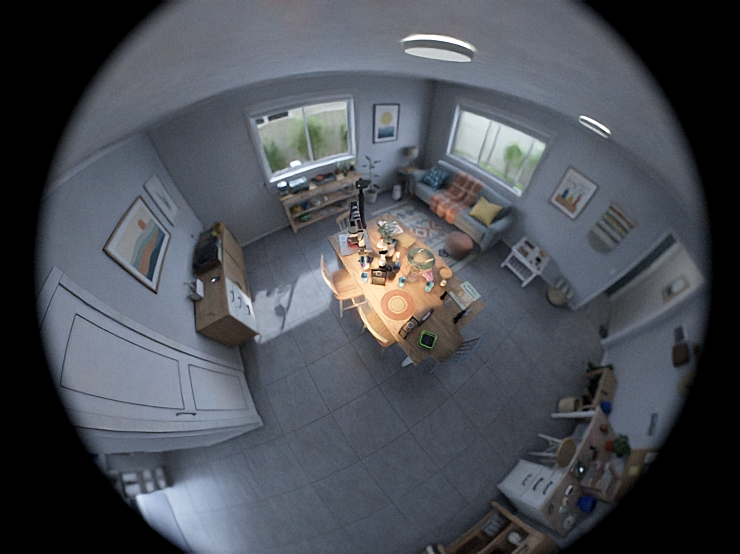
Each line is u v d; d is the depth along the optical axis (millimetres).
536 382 1667
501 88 1409
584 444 645
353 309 2358
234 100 1443
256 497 905
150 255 976
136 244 821
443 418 1563
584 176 1441
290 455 1285
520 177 4975
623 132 401
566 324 2100
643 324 1047
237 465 1097
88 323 292
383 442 1435
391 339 1696
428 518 869
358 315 2309
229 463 1088
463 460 1252
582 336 1936
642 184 772
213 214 2300
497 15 144
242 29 197
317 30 336
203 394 975
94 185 389
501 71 643
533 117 1651
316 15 228
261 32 252
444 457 1299
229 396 1273
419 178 3498
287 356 1957
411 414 1611
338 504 991
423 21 269
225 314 1418
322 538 703
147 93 251
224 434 1026
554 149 1652
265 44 358
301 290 2508
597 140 1072
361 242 1475
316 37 405
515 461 1129
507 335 2096
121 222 664
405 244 1996
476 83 1694
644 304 1274
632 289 1763
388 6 202
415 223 3382
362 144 2976
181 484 701
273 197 2760
